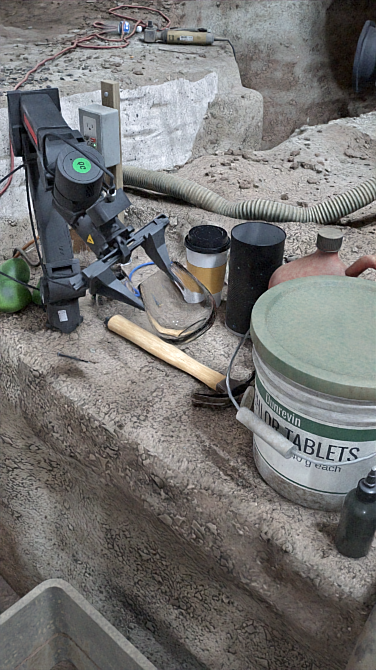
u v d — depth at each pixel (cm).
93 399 102.3
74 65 249.8
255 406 86.2
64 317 116.2
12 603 163.3
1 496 146.9
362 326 79.9
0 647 119.2
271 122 453.7
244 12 407.7
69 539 140.1
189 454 92.6
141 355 113.2
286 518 83.3
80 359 111.1
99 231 81.8
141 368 110.0
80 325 120.6
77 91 225.8
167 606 121.0
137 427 97.4
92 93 229.3
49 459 133.2
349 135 186.4
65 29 338.4
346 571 76.7
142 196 150.1
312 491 82.4
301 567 79.6
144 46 291.3
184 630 119.7
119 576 130.3
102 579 135.5
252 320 79.1
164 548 113.1
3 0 403.2
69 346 114.9
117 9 368.6
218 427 98.0
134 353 113.6
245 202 132.5
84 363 110.7
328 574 77.7
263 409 82.1
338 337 77.6
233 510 86.3
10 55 273.1
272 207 129.8
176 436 95.9
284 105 449.2
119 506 117.3
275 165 165.0
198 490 90.1
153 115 249.8
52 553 146.4
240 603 101.7
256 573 87.4
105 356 112.7
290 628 88.4
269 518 83.4
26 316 122.8
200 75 260.3
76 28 340.8
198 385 106.4
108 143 131.2
